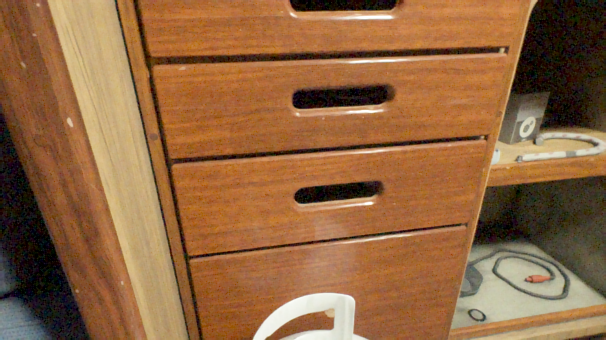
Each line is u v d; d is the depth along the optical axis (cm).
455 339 71.4
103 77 29.9
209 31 35.7
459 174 49.3
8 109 20.8
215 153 41.3
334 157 44.5
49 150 22.2
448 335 66.3
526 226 104.2
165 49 35.6
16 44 19.5
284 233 48.1
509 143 73.0
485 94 44.6
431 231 53.4
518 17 42.2
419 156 46.8
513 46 43.7
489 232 107.7
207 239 46.2
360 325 59.0
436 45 40.7
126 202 32.8
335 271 52.8
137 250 34.7
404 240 52.7
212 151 41.2
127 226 32.5
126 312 28.8
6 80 20.1
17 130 21.3
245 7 35.3
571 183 88.7
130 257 32.6
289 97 40.4
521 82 101.5
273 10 35.9
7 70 19.9
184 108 38.5
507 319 76.7
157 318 39.5
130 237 33.1
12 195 31.2
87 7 28.0
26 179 32.0
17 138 21.5
